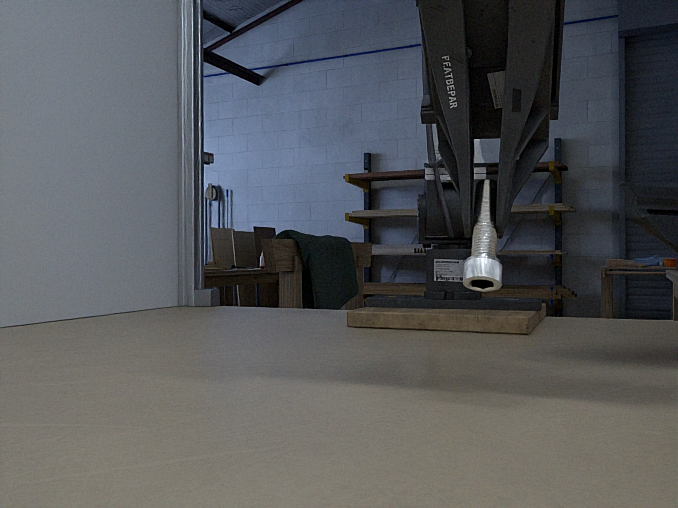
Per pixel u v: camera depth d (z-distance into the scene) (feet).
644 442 0.888
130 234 2.969
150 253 3.099
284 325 2.378
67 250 2.621
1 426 0.983
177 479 0.748
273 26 26.133
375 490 0.711
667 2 19.226
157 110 3.151
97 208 2.777
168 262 3.226
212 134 27.412
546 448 0.862
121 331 2.209
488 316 2.114
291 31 25.780
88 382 1.322
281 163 25.982
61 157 2.594
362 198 24.484
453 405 1.109
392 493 0.702
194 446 0.877
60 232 2.588
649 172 20.184
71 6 2.646
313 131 25.367
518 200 22.034
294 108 25.726
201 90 3.326
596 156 20.982
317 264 7.843
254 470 0.778
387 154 24.053
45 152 2.520
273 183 26.142
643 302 20.194
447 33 1.041
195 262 3.273
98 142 2.784
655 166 20.126
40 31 2.500
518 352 1.705
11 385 1.294
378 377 1.365
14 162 2.388
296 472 0.771
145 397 1.180
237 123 26.875
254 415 1.045
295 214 25.713
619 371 1.424
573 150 21.281
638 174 20.328
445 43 1.050
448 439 0.906
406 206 23.740
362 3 24.475
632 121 20.428
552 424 0.983
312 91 25.383
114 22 2.877
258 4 25.720
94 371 1.447
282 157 25.963
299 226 25.637
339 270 8.597
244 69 25.135
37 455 0.840
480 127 1.244
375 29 24.251
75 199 2.662
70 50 2.640
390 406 1.104
